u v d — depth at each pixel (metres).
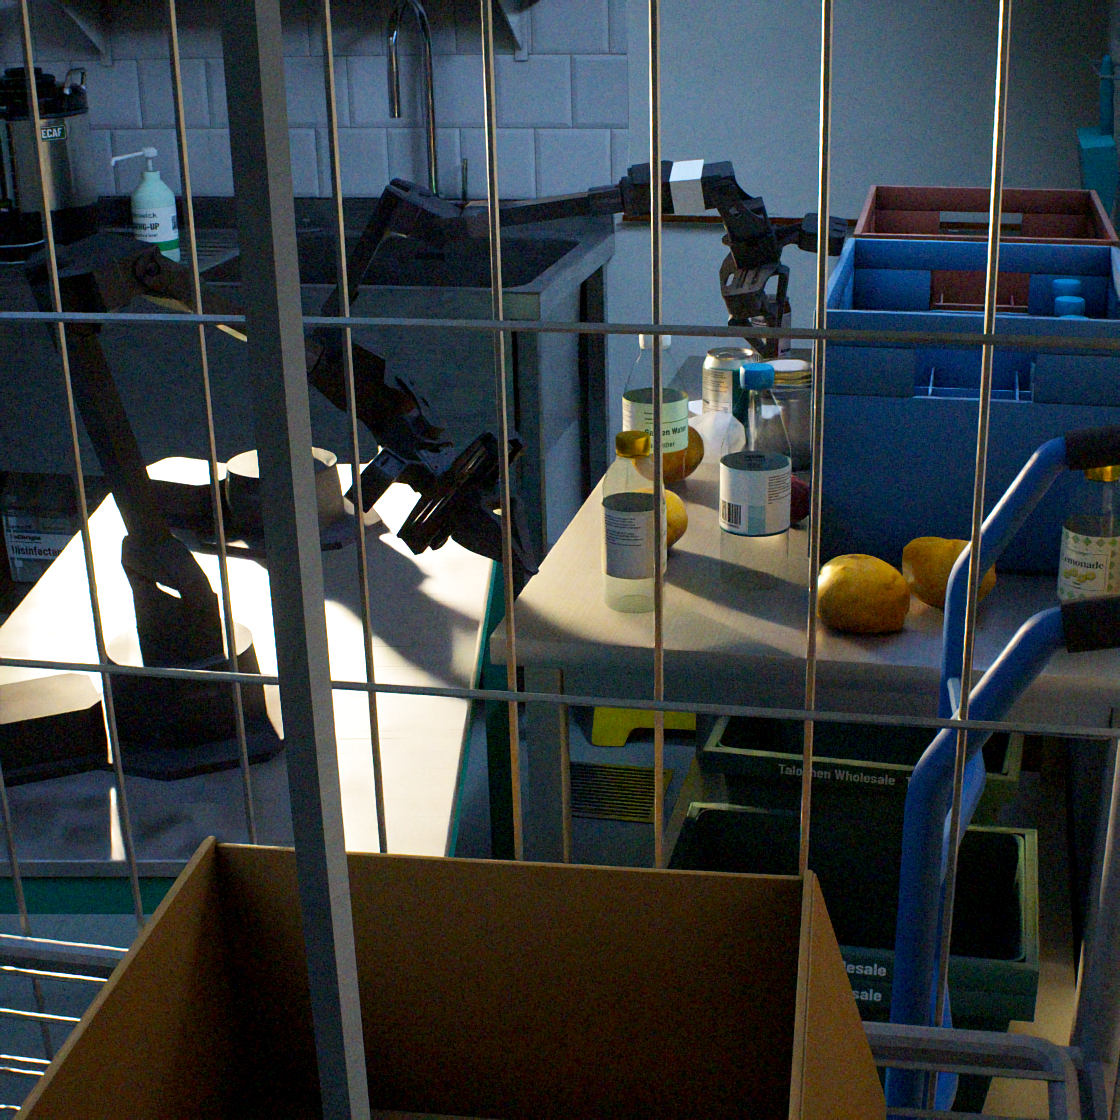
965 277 2.412
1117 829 0.883
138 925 1.038
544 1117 0.861
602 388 3.545
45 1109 0.647
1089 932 1.595
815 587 0.873
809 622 0.881
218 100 3.551
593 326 0.841
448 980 0.838
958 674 1.372
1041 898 2.318
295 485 0.142
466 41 3.396
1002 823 2.514
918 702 1.555
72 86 3.333
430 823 1.358
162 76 3.558
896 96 3.263
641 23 3.317
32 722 1.430
